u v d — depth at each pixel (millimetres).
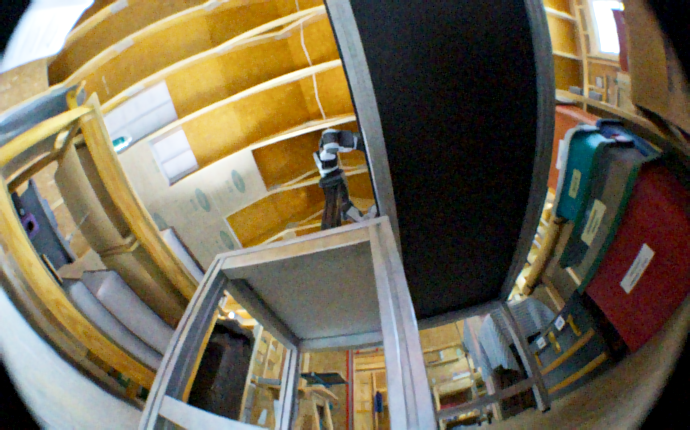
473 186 673
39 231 284
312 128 2232
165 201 1986
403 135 595
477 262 871
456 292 987
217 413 787
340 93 2369
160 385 196
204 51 1816
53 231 358
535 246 3327
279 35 2044
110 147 607
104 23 877
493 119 547
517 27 375
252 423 1722
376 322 580
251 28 1979
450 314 1076
